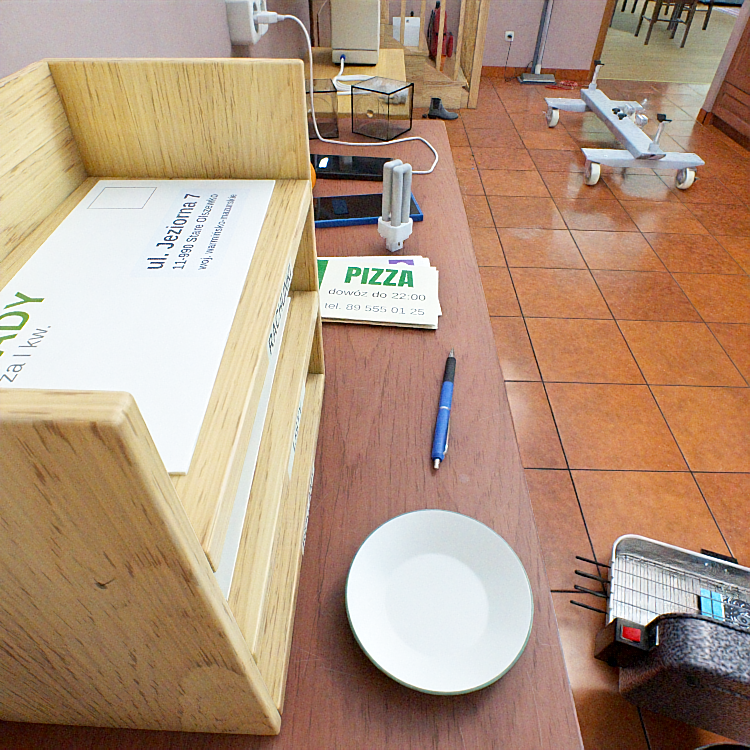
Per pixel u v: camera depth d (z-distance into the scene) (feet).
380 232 1.973
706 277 6.768
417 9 12.826
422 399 1.449
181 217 0.927
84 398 0.313
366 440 1.340
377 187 2.450
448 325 1.692
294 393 1.007
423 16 10.529
